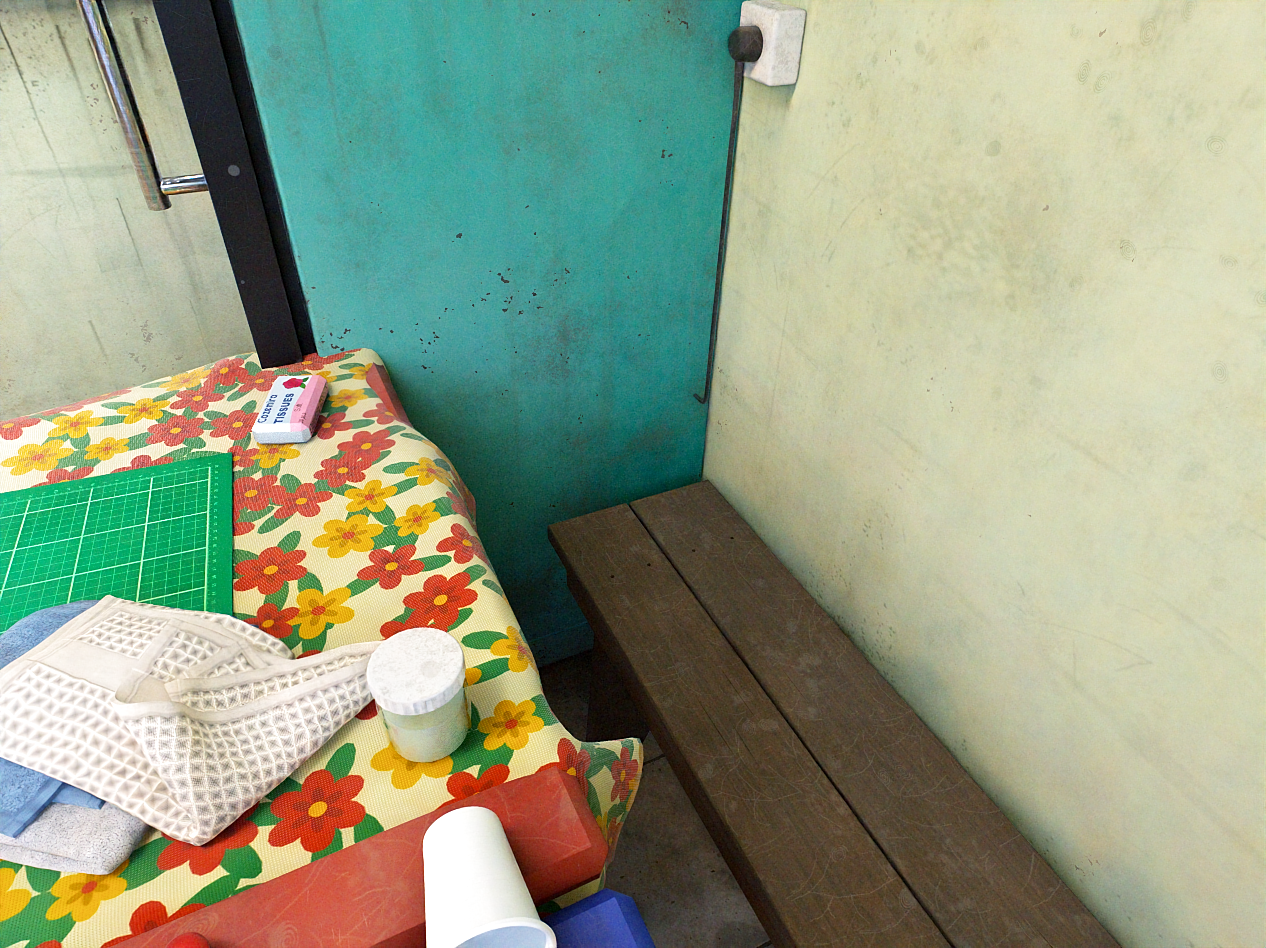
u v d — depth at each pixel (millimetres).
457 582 660
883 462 931
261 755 507
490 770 531
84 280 1469
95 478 756
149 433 820
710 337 1128
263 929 453
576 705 1445
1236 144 526
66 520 709
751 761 884
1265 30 496
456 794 519
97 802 486
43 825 475
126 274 1493
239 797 488
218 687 529
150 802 480
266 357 919
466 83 846
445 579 664
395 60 804
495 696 577
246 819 501
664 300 1120
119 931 447
